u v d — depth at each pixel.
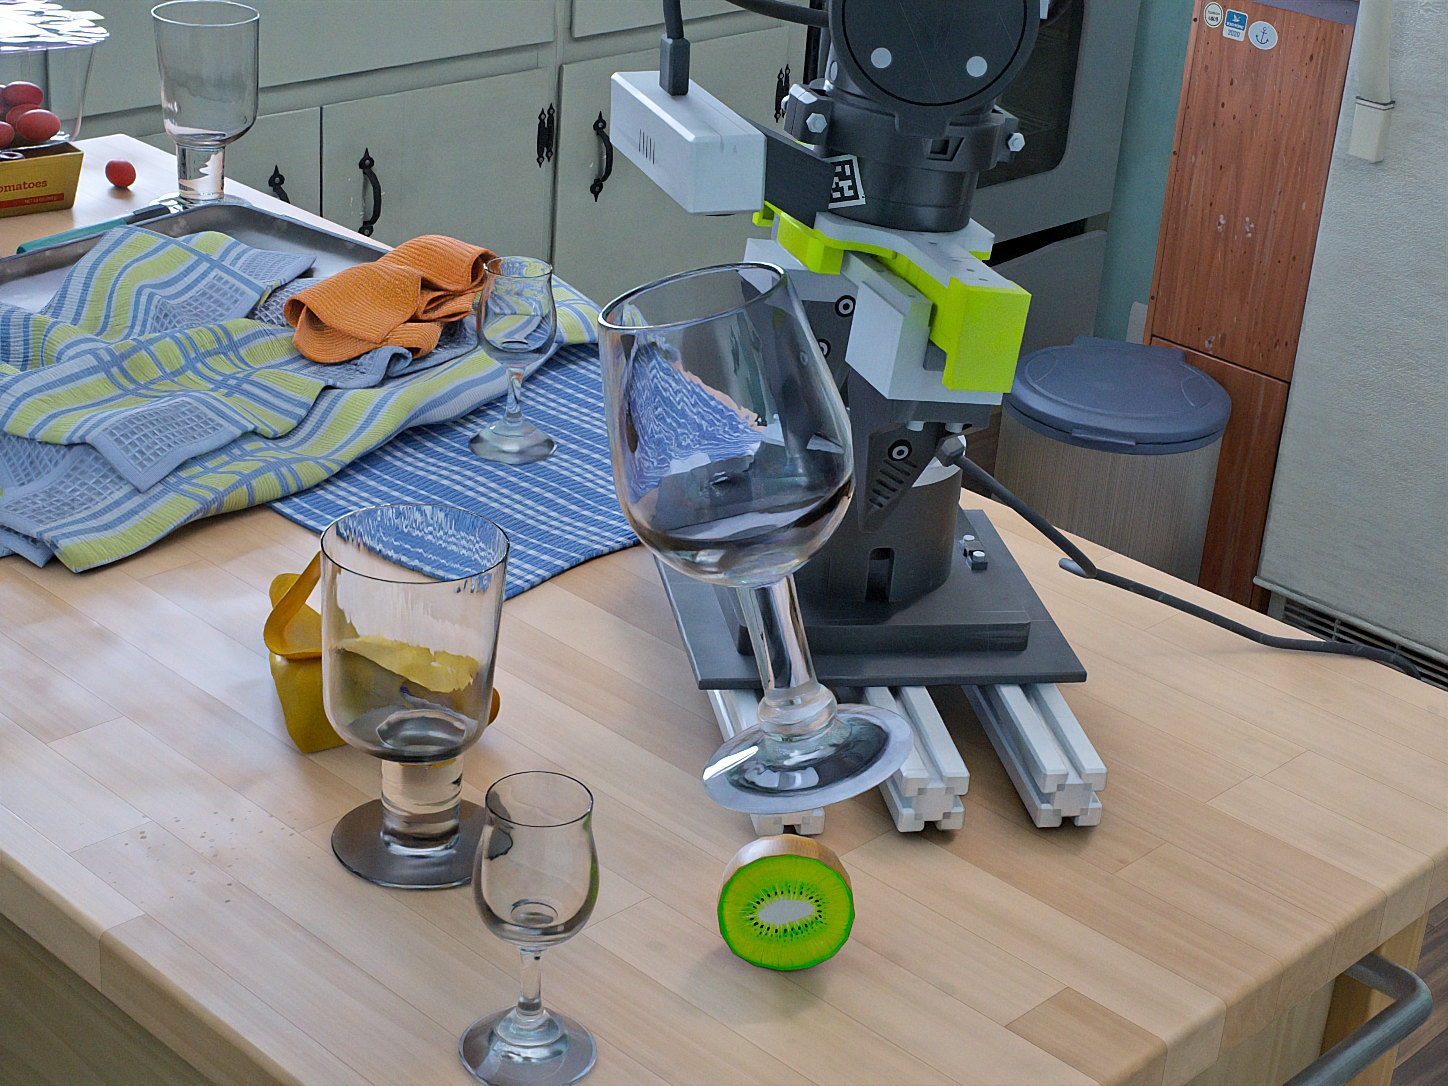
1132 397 3.048
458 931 1.003
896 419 0.783
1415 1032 2.539
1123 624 1.306
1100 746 1.183
